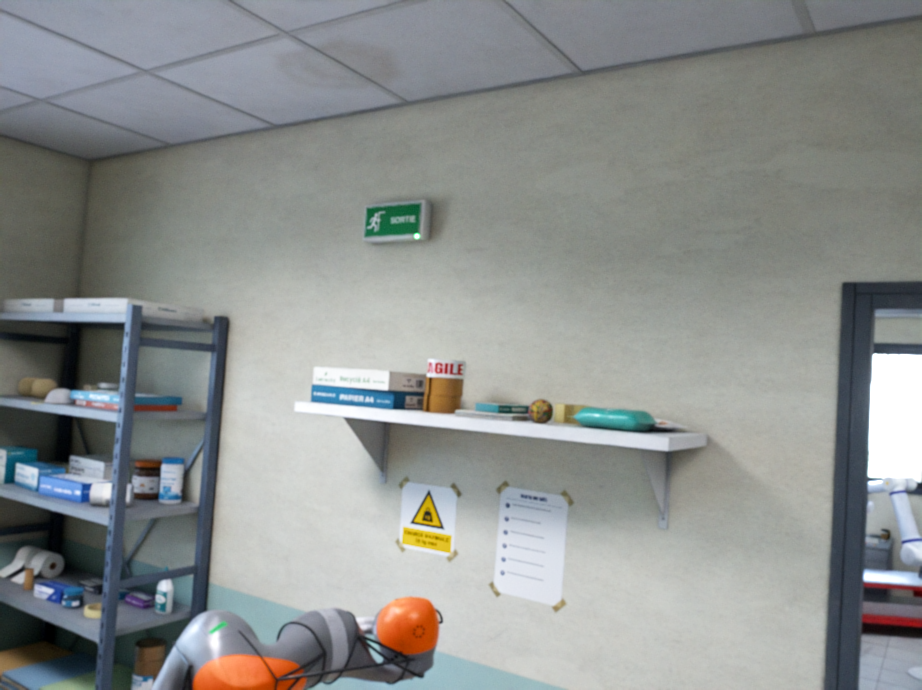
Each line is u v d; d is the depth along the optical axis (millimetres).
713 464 1883
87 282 3397
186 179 3076
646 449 1809
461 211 2345
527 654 2111
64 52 2232
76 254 3421
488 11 1828
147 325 3087
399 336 2435
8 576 3049
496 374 2234
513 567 2154
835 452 1729
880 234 1723
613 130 2095
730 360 1880
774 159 1861
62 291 3372
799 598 1755
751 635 1804
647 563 1951
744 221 1888
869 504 6611
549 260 2170
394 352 2441
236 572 2748
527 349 2185
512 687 2126
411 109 2481
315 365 2619
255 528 2713
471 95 2358
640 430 1746
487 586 2195
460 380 2076
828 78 1808
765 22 1785
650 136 2036
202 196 3014
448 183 2379
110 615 2485
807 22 1765
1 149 3135
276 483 2675
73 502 2709
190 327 2941
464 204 2341
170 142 3092
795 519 1773
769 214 1857
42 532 3325
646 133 2043
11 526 3212
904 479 6503
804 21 1761
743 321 1871
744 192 1893
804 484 1768
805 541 1758
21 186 3208
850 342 1729
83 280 3416
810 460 1766
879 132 1740
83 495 2717
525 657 2113
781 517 1789
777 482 1800
